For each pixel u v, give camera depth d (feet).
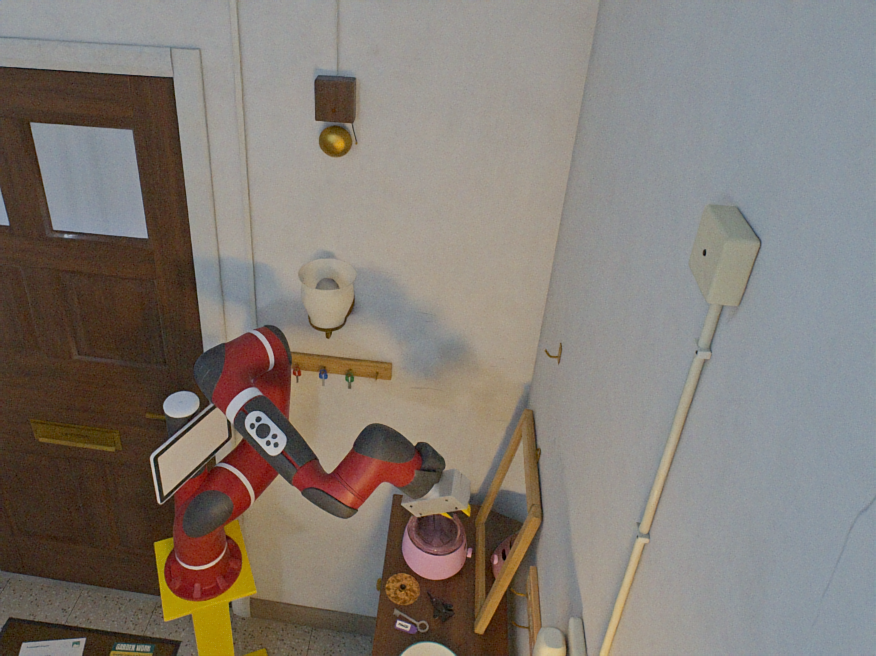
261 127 5.617
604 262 3.944
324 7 5.089
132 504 8.179
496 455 6.926
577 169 5.053
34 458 8.067
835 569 1.515
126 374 7.166
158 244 6.326
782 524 1.753
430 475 4.674
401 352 6.491
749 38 2.225
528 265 5.853
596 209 4.284
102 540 8.575
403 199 5.735
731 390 2.122
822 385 1.630
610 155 4.037
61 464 8.038
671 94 2.986
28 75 5.715
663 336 2.803
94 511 8.325
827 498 1.569
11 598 8.945
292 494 7.647
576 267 4.756
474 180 5.560
